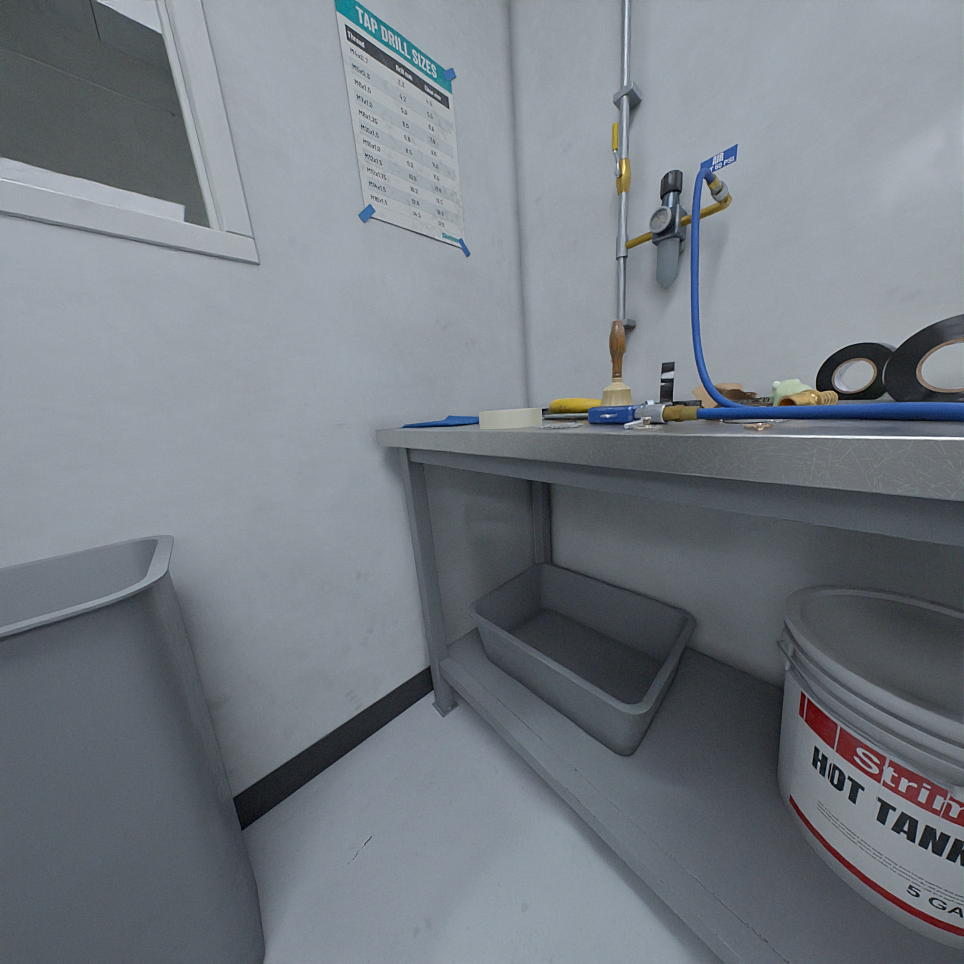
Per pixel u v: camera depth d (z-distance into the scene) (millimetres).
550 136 957
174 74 573
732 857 522
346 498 822
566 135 923
